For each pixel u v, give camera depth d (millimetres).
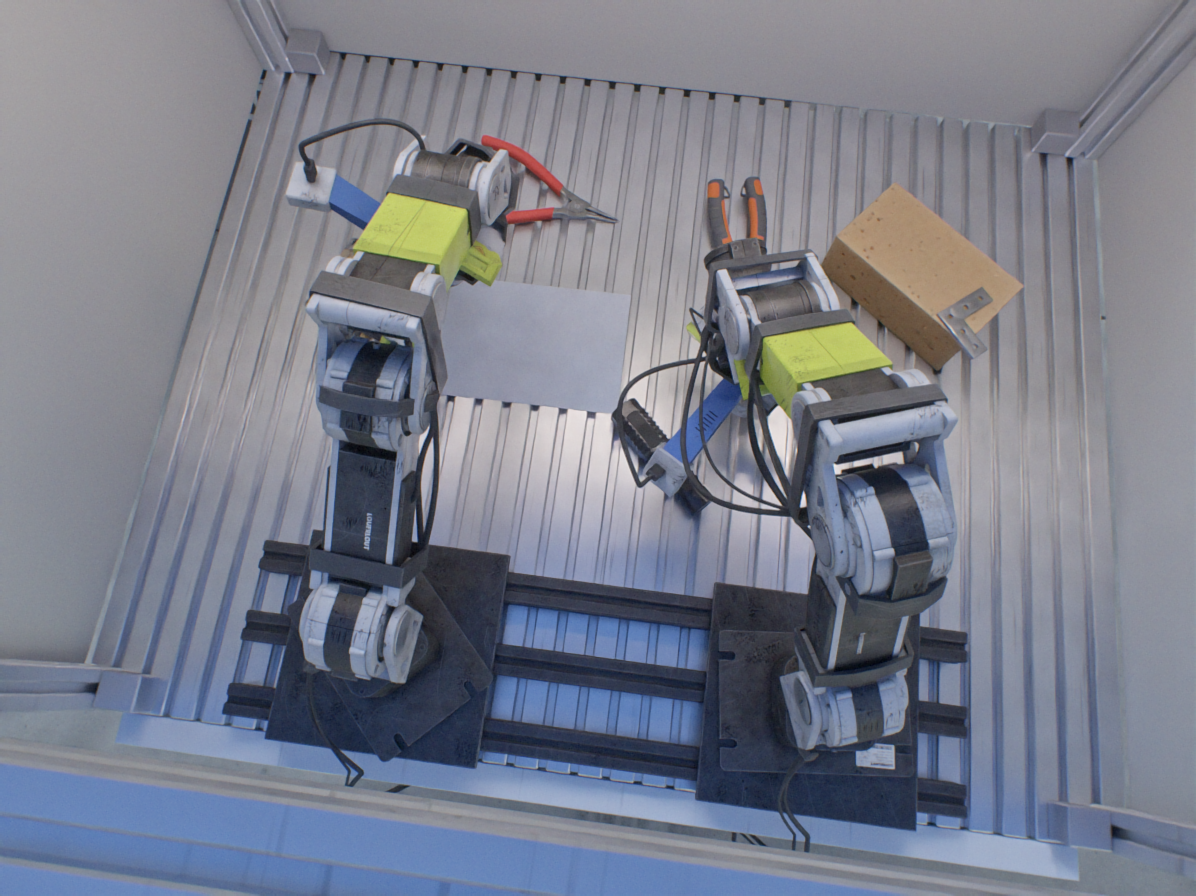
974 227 970
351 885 229
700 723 811
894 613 512
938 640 805
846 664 610
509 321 936
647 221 987
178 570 868
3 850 230
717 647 796
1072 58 904
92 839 232
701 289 948
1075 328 946
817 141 1005
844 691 620
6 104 642
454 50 1016
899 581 492
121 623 840
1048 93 956
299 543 867
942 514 490
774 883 221
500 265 718
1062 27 867
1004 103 980
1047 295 956
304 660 794
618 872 222
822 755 759
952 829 786
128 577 854
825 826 786
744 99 1023
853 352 551
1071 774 796
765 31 924
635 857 223
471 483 882
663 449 740
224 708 787
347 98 1025
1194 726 718
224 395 924
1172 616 763
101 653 831
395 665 675
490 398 909
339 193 706
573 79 1032
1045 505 873
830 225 985
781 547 873
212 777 252
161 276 875
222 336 932
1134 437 854
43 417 726
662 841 247
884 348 928
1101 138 964
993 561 868
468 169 659
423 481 882
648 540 863
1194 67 832
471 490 880
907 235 885
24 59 654
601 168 1009
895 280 869
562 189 971
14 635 724
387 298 558
